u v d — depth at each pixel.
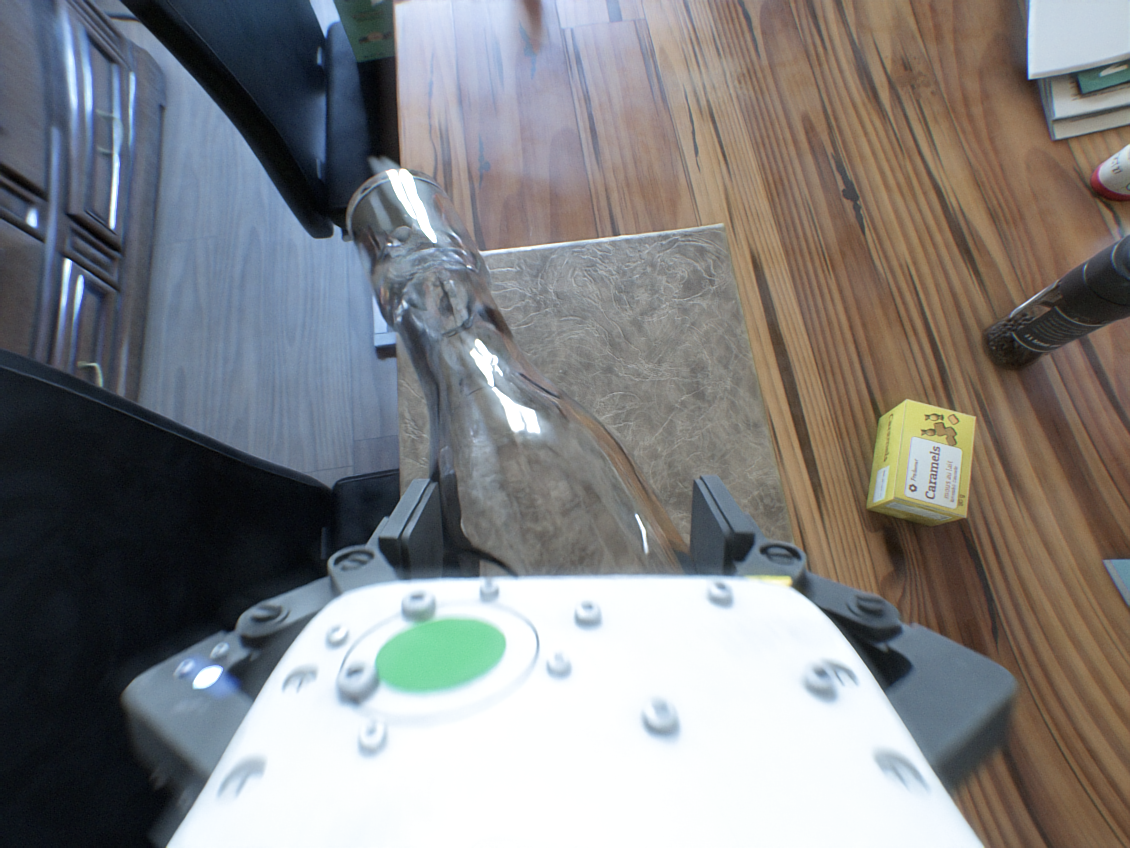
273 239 1.454
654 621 0.102
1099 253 0.404
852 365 0.503
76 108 1.304
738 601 0.110
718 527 0.155
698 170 0.566
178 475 0.512
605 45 0.617
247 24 0.774
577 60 0.611
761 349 0.509
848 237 0.540
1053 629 0.436
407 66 0.616
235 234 1.462
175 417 1.320
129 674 0.442
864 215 0.547
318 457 1.284
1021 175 0.555
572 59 0.612
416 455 0.487
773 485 0.472
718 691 0.085
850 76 0.597
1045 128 0.569
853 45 0.608
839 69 0.600
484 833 0.063
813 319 0.516
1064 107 0.563
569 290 0.530
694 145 0.574
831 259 0.533
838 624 0.128
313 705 0.085
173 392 1.339
